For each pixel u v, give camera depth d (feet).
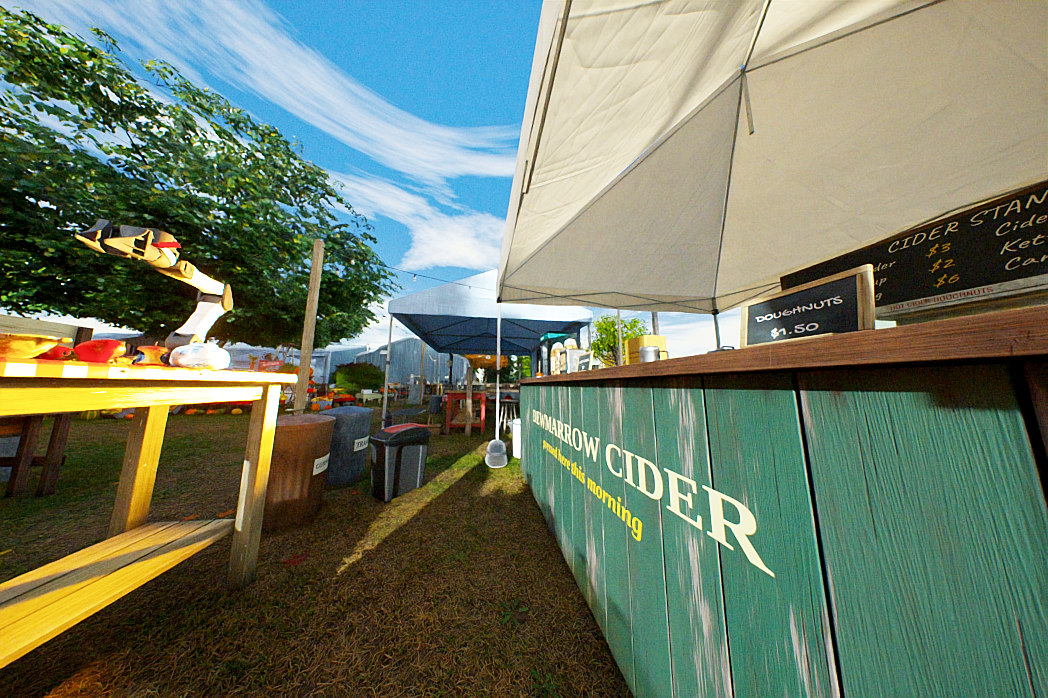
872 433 0.783
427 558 3.511
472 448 9.609
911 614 0.705
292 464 4.228
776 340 1.186
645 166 5.855
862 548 0.797
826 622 0.874
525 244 6.811
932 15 3.411
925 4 3.338
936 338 0.603
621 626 2.076
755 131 5.195
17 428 5.273
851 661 0.814
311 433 4.462
